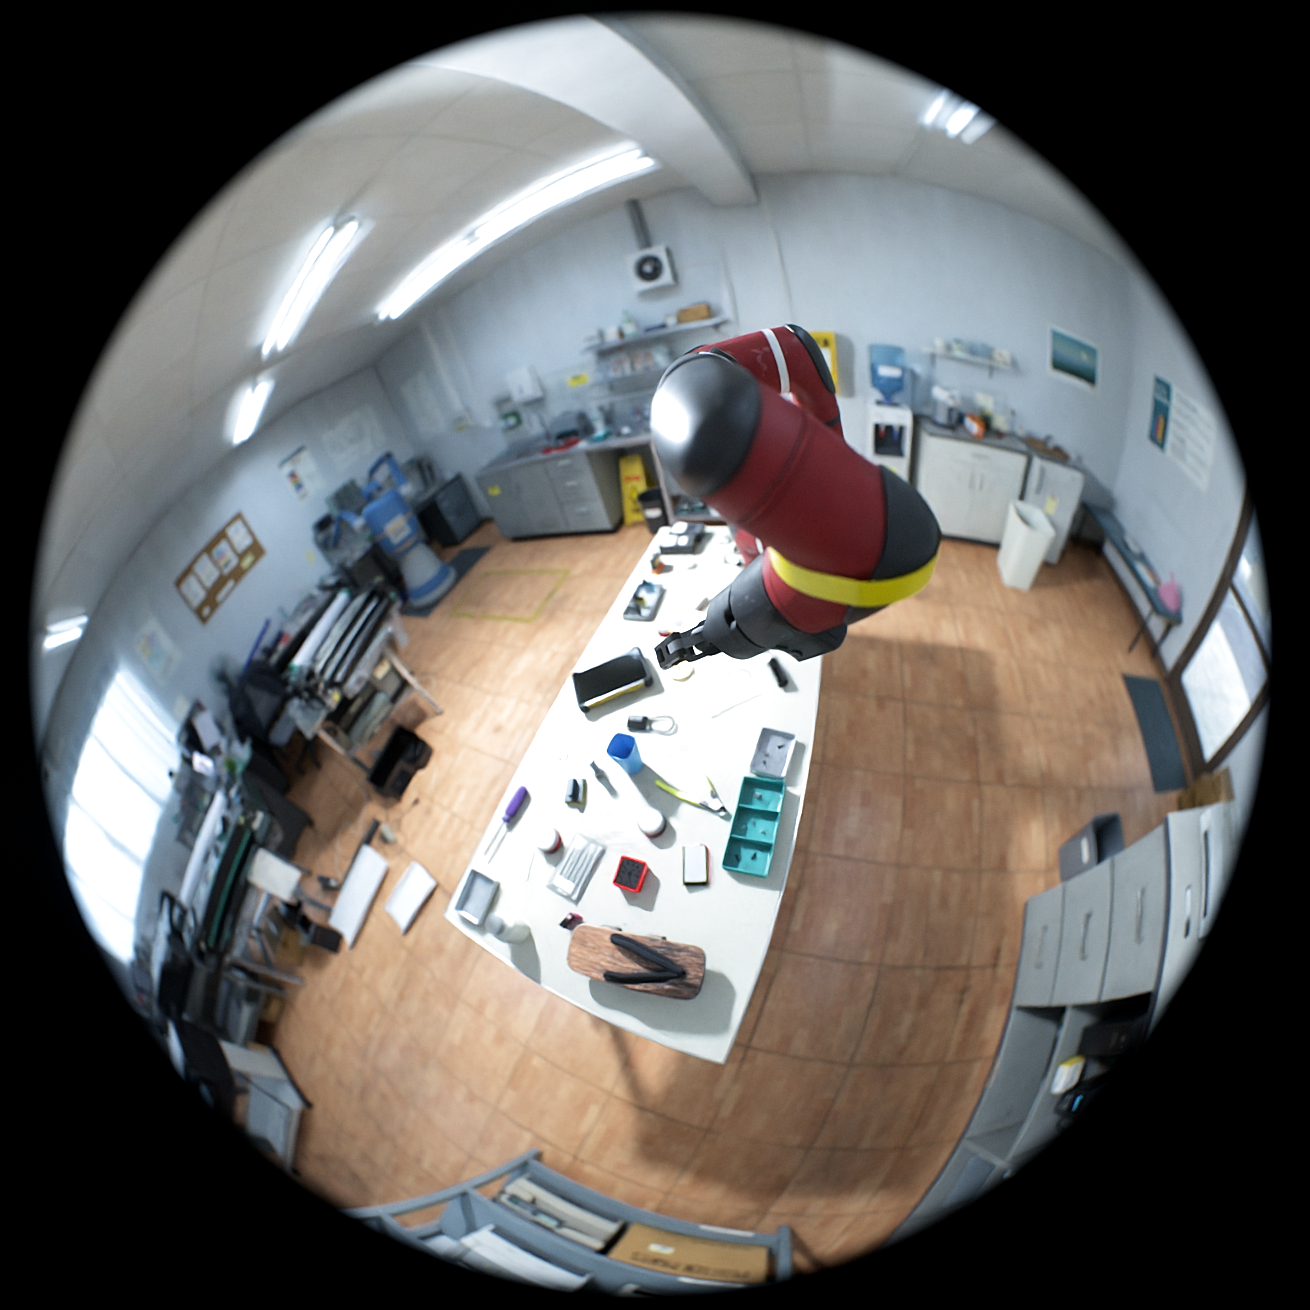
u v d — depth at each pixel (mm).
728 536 1441
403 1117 575
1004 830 1018
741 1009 473
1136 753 771
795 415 166
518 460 3070
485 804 1811
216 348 501
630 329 2262
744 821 722
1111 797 770
